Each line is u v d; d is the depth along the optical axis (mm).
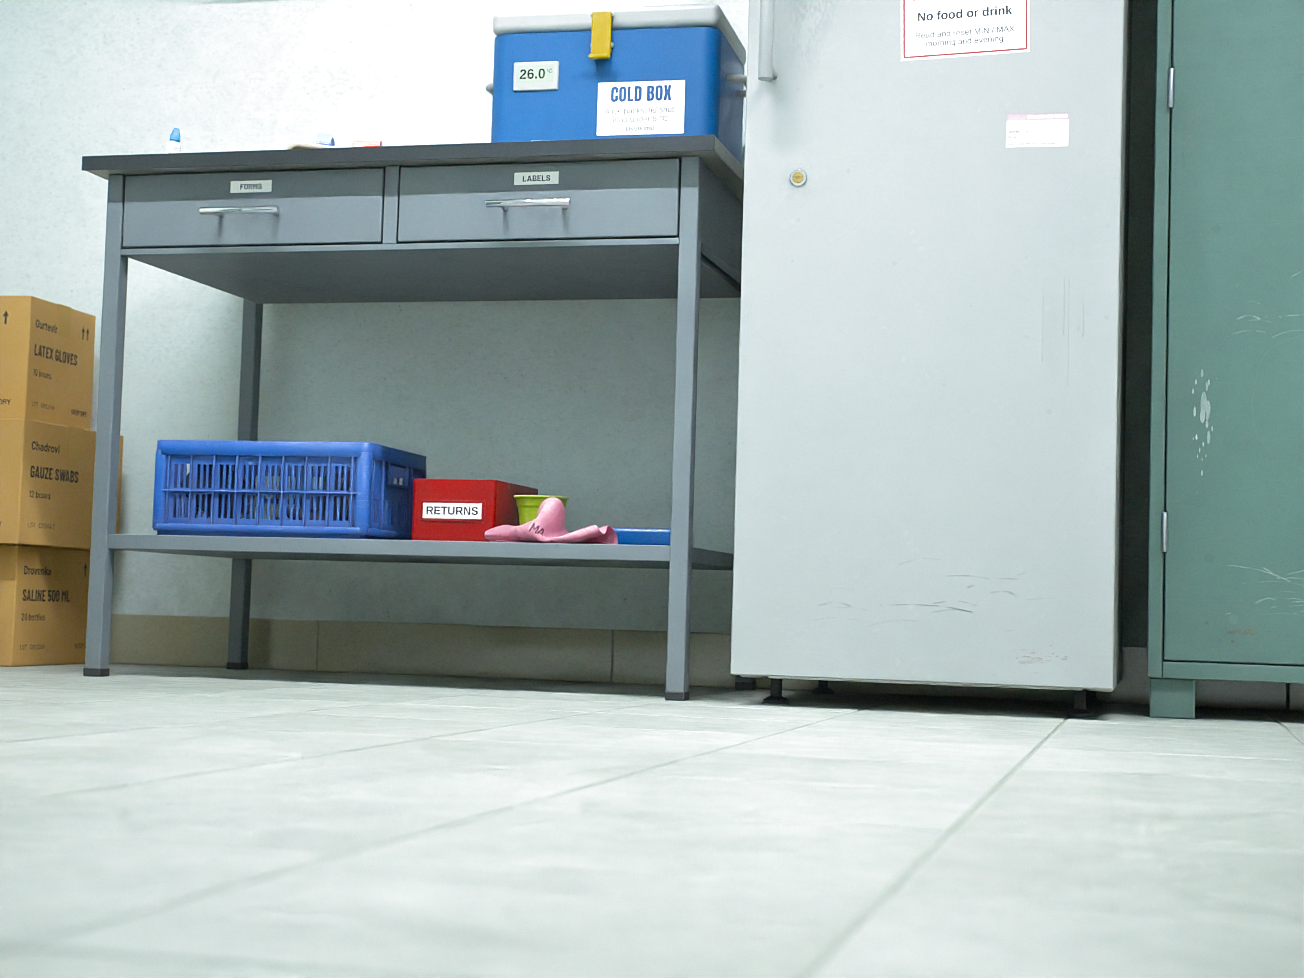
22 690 2713
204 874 964
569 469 3652
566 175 3075
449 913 864
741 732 2233
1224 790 1647
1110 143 2799
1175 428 2912
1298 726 2777
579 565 3462
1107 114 2803
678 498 2990
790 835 1208
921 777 1677
